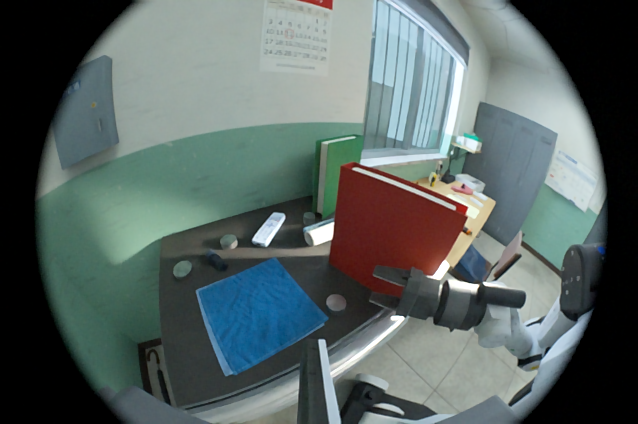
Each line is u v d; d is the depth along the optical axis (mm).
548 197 1455
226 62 456
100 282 466
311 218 737
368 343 396
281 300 467
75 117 178
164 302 394
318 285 520
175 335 328
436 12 652
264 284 504
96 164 332
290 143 771
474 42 1076
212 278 498
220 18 341
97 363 275
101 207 399
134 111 356
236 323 394
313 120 770
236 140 636
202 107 500
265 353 344
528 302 1156
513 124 1433
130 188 461
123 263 535
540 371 79
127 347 584
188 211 653
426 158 1472
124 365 463
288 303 462
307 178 918
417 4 569
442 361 914
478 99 1696
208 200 686
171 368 257
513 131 1469
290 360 339
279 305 454
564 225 1247
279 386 298
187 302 415
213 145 594
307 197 941
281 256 604
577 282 92
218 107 533
